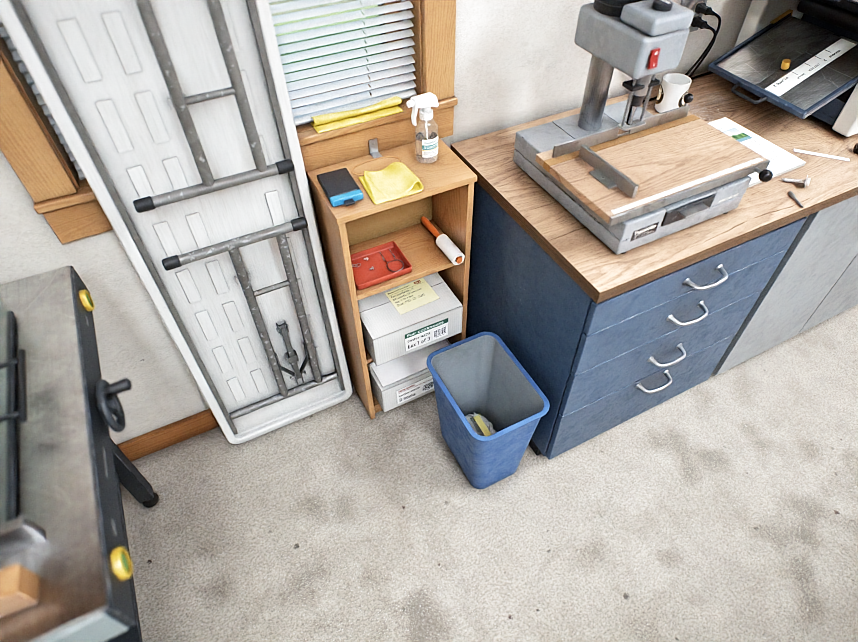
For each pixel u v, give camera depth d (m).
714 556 1.664
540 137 1.441
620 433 1.945
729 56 1.712
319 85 1.371
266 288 1.502
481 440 1.482
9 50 1.078
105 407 0.984
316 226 1.502
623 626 1.541
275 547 1.694
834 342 2.209
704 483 1.819
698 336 1.671
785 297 1.795
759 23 1.697
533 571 1.640
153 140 1.197
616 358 1.501
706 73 1.879
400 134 1.509
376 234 1.698
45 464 0.898
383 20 1.322
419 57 1.411
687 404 2.022
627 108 1.294
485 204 1.563
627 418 1.877
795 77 1.589
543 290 1.439
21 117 1.084
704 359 1.836
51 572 0.786
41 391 0.993
